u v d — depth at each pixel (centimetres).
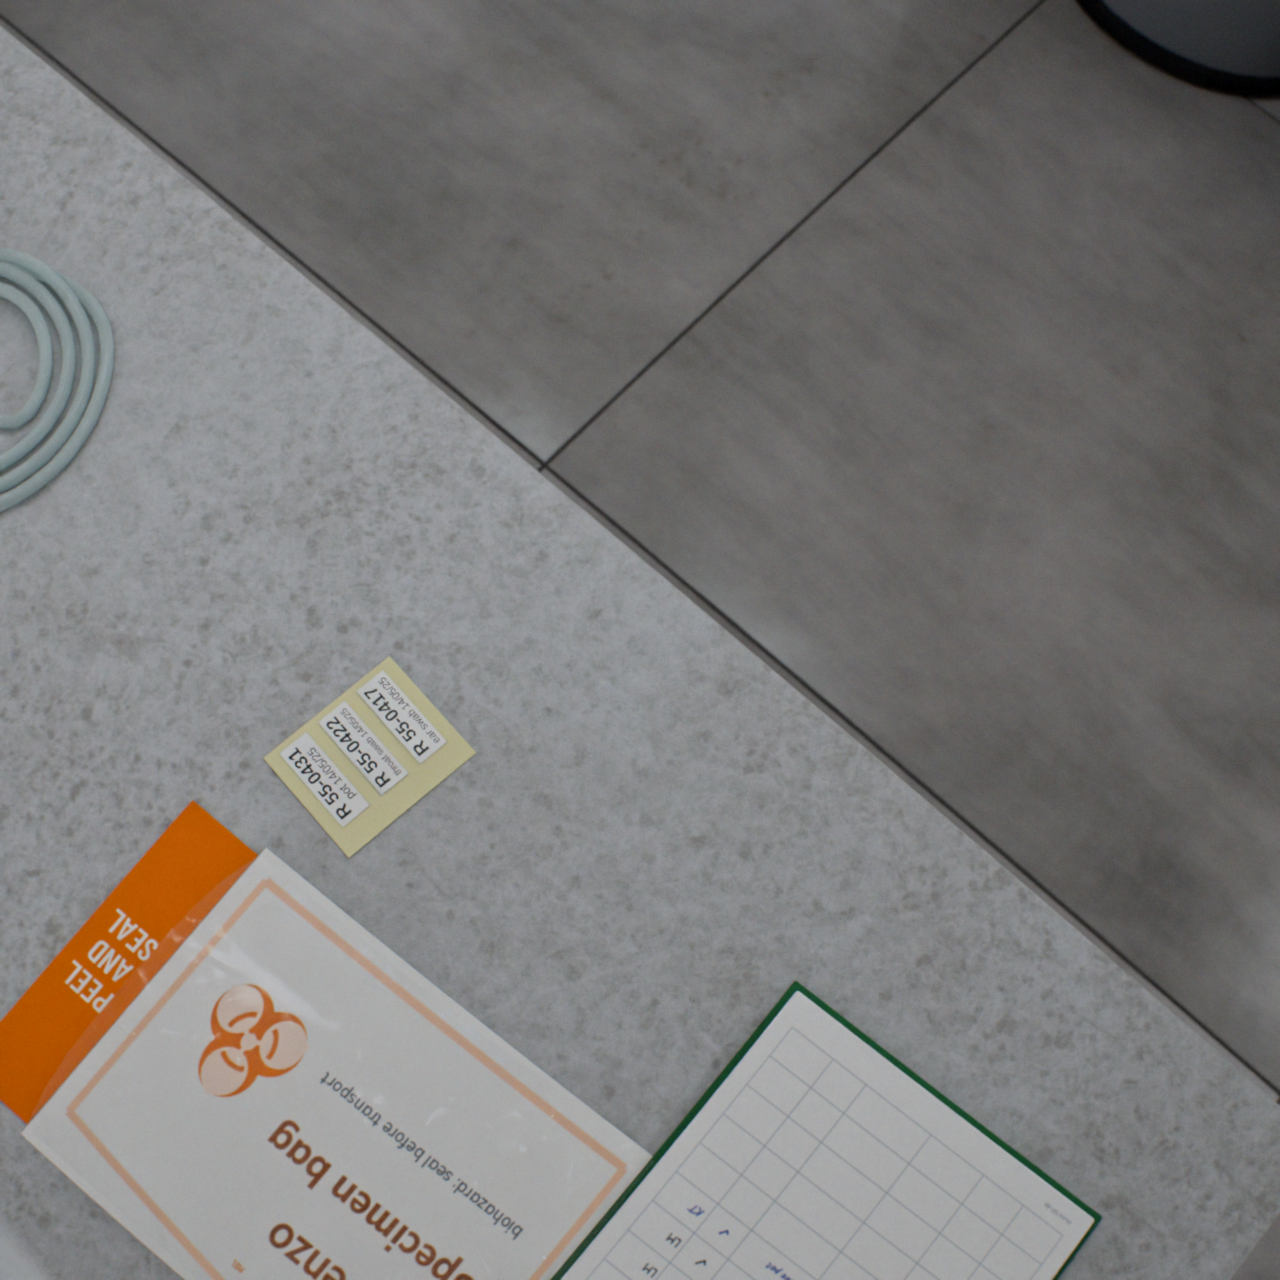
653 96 192.8
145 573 74.0
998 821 166.1
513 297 182.8
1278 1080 158.5
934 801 166.5
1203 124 196.5
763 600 172.6
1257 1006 161.0
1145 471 179.9
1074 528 177.1
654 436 178.0
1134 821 166.8
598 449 177.2
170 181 80.9
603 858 70.9
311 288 79.2
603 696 73.2
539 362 180.3
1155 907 163.9
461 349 180.4
